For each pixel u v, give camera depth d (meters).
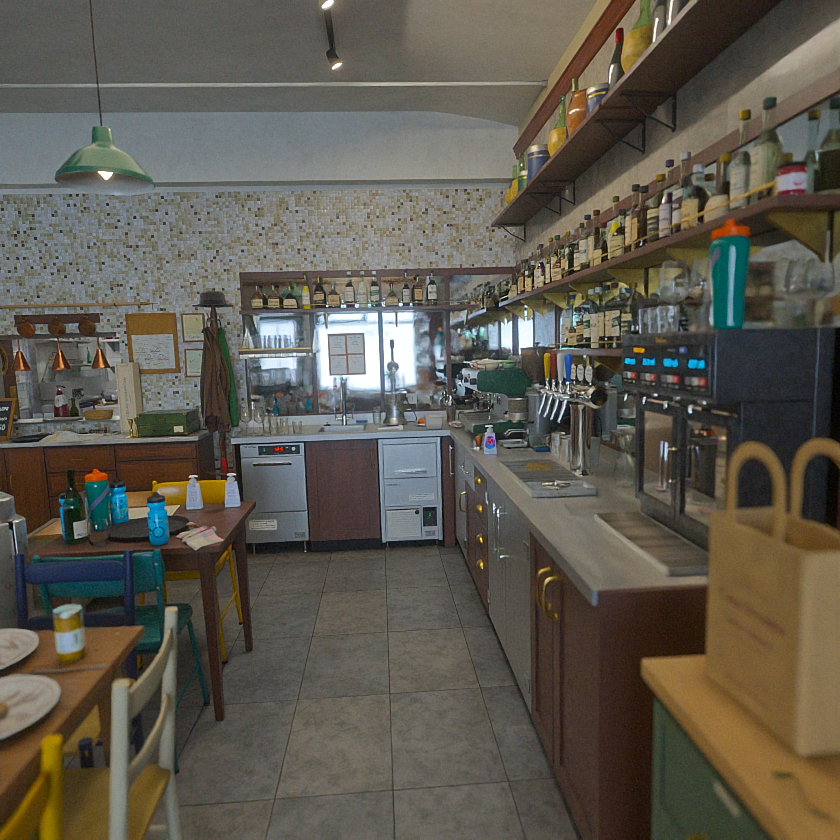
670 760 1.097
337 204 4.903
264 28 3.456
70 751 1.656
